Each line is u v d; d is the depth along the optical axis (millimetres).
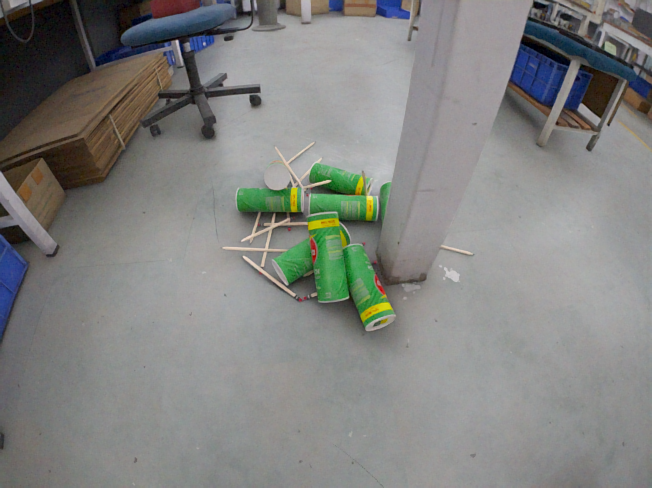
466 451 405
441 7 257
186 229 753
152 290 625
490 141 1077
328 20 2930
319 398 484
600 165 1033
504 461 381
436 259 688
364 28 2590
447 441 421
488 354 525
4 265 546
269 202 737
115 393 459
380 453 416
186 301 610
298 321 586
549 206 823
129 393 464
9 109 966
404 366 520
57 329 534
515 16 231
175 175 916
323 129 1093
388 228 586
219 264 678
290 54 1849
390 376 509
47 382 444
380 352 541
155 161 980
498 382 484
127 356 515
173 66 1854
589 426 386
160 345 538
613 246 705
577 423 398
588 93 1045
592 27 3941
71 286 619
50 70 1255
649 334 491
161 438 416
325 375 512
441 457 403
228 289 634
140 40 759
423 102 355
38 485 280
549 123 991
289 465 404
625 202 860
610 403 406
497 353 524
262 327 576
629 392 408
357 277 579
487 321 574
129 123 1090
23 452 317
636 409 374
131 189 876
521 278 644
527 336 543
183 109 1278
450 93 308
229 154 987
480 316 583
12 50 867
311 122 1132
